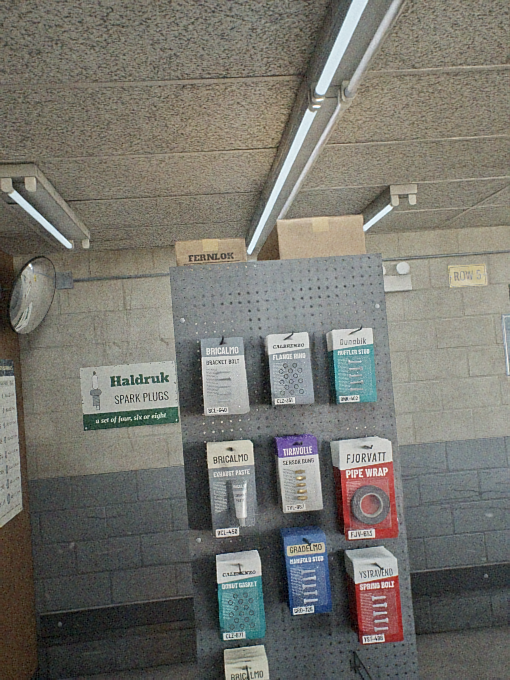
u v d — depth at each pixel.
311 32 1.617
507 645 4.080
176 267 1.840
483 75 1.962
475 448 4.392
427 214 3.899
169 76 1.794
